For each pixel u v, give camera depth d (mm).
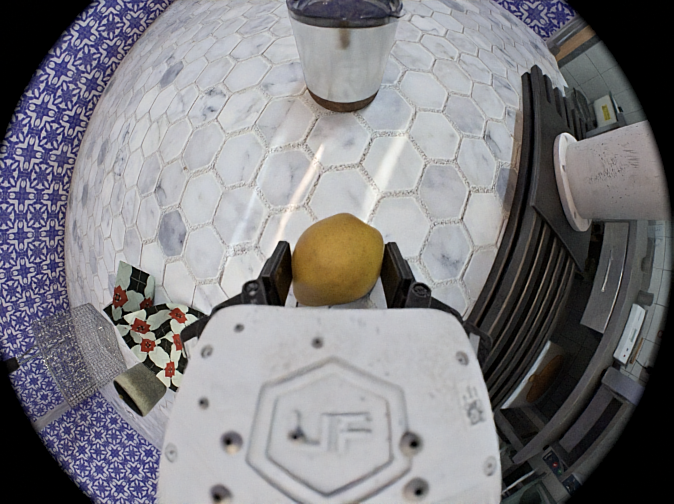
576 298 555
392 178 157
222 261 173
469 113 142
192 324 77
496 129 142
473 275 163
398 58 139
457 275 164
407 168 155
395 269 101
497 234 156
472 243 159
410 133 151
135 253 181
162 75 148
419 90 144
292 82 149
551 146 96
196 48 142
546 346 425
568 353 424
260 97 153
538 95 88
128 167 168
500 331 132
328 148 157
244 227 168
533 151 123
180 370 175
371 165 157
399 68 141
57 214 163
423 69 139
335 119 153
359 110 151
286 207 165
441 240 161
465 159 150
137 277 152
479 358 59
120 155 166
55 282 177
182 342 68
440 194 156
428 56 135
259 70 148
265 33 139
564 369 446
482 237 158
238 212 167
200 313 179
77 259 199
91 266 195
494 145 145
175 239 174
